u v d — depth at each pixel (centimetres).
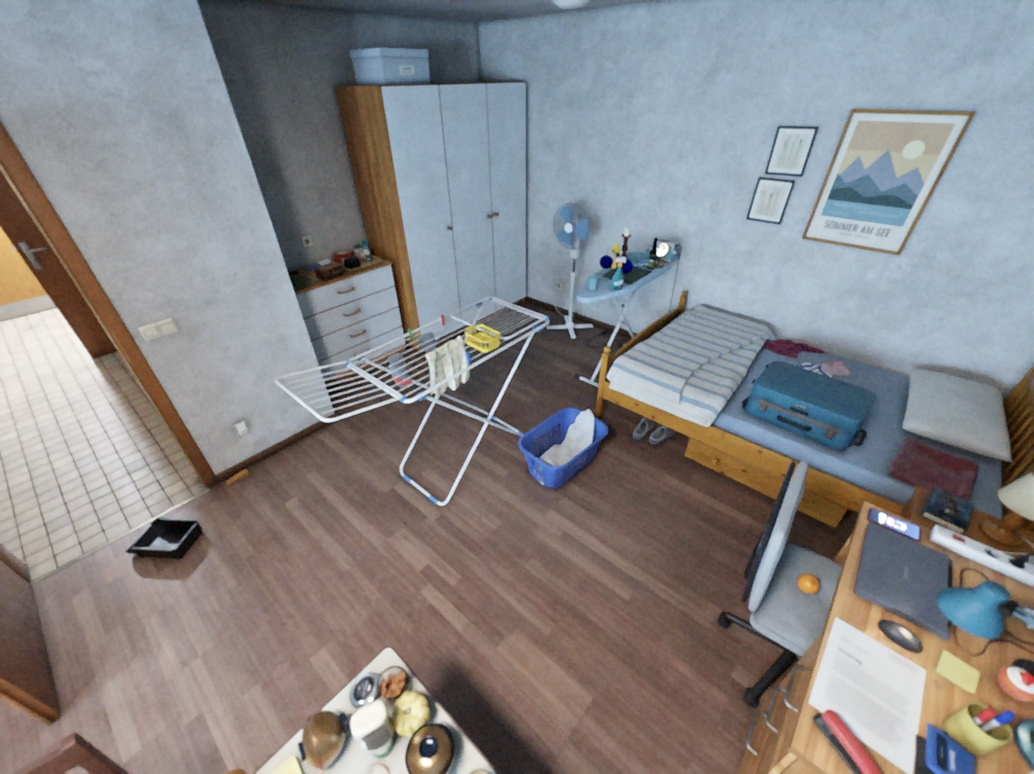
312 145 324.4
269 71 288.9
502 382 365.5
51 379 380.8
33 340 439.7
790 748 106.8
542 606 209.8
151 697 182.2
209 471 271.0
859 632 127.5
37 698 169.8
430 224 357.8
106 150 188.0
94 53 175.8
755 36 267.5
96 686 186.1
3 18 157.7
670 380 269.7
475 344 236.9
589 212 395.2
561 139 381.9
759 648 193.2
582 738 168.0
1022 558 138.4
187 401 248.1
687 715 173.6
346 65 321.5
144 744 169.5
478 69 404.7
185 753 166.9
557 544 237.5
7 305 474.3
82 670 191.3
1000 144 224.2
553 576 222.3
